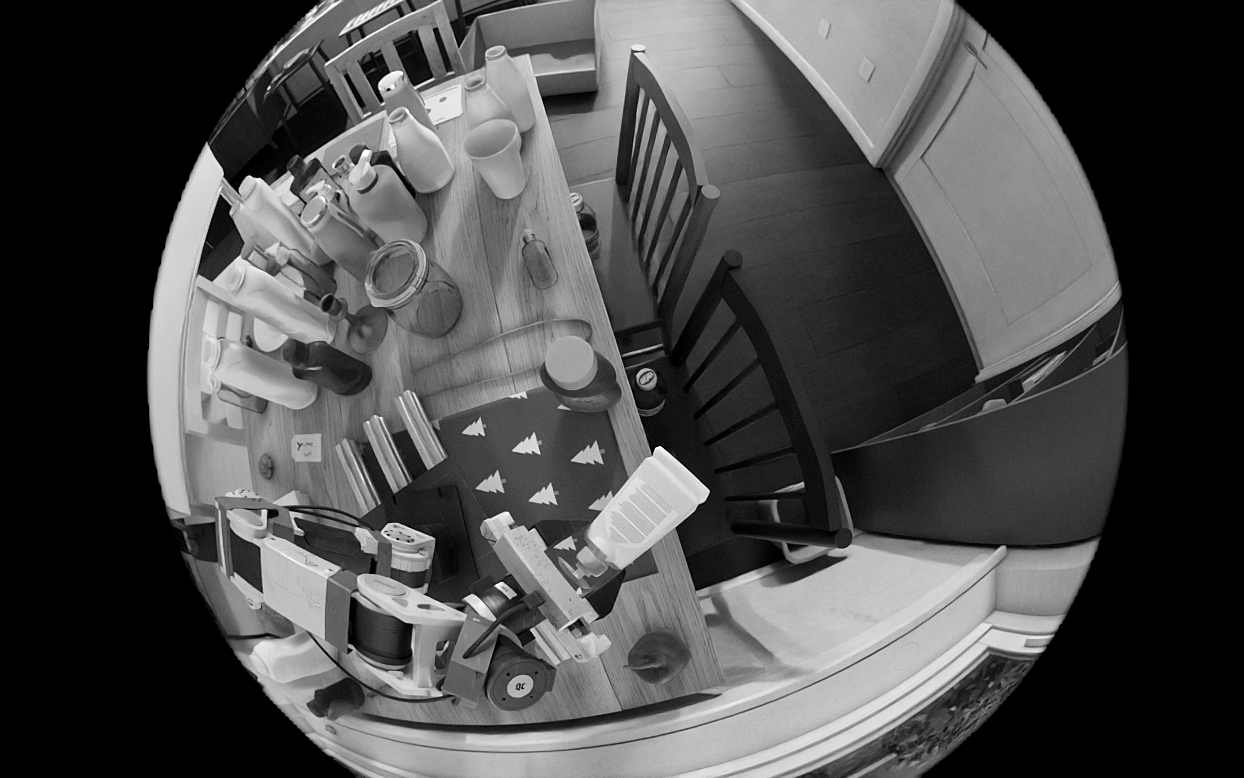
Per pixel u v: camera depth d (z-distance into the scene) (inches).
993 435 23.03
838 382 55.79
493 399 25.84
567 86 66.07
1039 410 17.74
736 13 75.58
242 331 32.82
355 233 23.34
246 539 9.04
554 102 67.64
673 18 74.47
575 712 21.34
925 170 54.22
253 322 27.63
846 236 60.75
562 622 12.48
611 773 18.39
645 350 48.96
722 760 18.52
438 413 25.69
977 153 40.81
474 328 26.86
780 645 27.52
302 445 25.21
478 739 19.33
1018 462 20.33
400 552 16.77
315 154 31.79
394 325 27.05
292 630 41.40
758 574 48.13
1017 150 31.70
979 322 54.06
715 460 36.29
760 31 73.58
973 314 55.07
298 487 24.53
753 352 56.85
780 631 30.20
